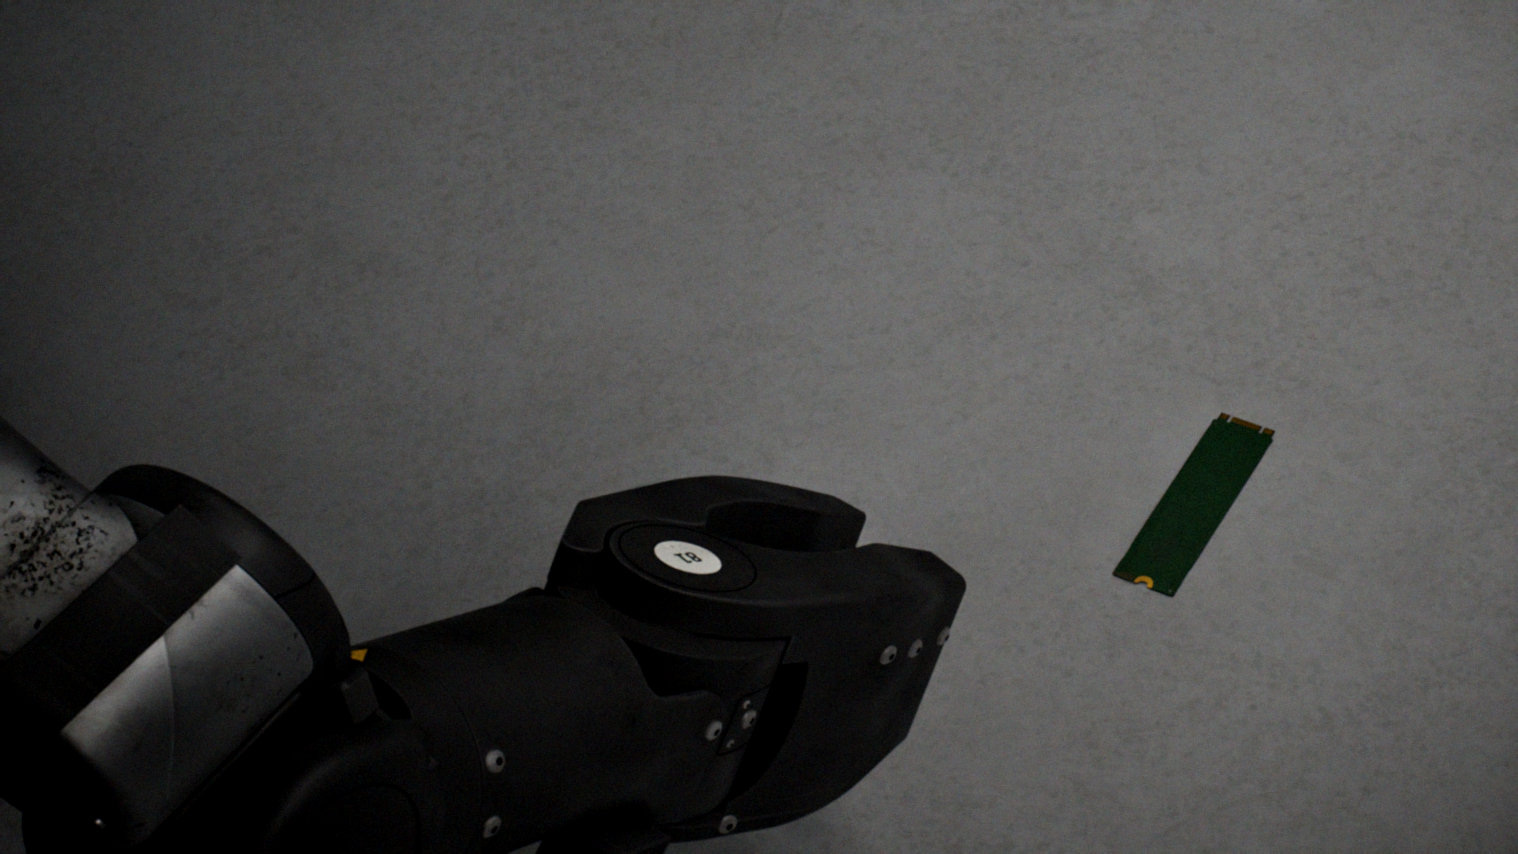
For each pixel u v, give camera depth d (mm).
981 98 1313
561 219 1286
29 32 1384
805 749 940
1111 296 1237
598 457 1203
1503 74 1300
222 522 745
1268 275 1238
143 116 1344
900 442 1197
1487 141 1276
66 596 726
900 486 1183
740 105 1321
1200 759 1095
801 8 1357
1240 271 1240
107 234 1300
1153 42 1327
